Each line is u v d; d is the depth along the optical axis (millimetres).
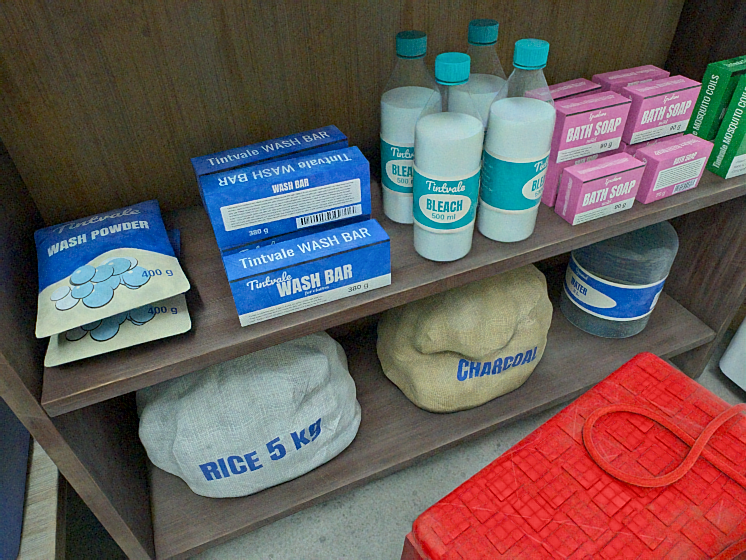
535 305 749
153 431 641
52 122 578
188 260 607
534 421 958
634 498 404
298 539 814
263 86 644
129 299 461
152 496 739
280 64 637
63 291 462
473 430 799
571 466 424
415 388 789
